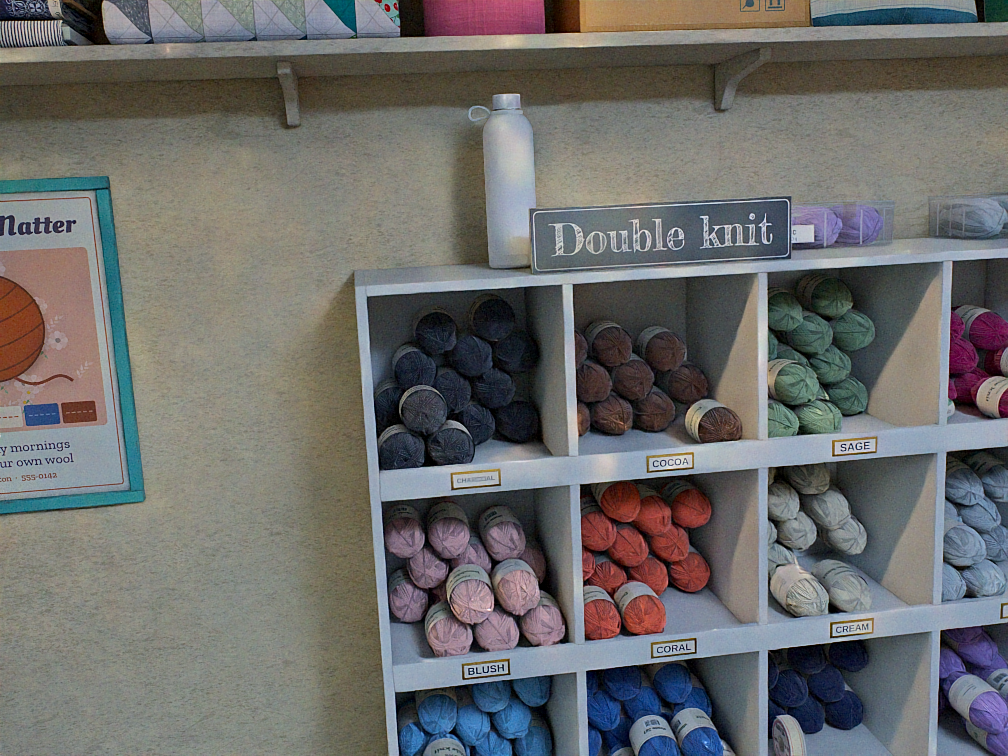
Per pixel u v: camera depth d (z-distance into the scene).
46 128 1.716
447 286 1.499
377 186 1.814
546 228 1.530
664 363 1.777
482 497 1.932
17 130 1.710
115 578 1.863
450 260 1.856
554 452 1.692
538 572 1.806
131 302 1.785
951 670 1.967
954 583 1.742
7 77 1.594
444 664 1.599
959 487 1.904
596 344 1.773
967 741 1.921
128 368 1.785
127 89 1.725
